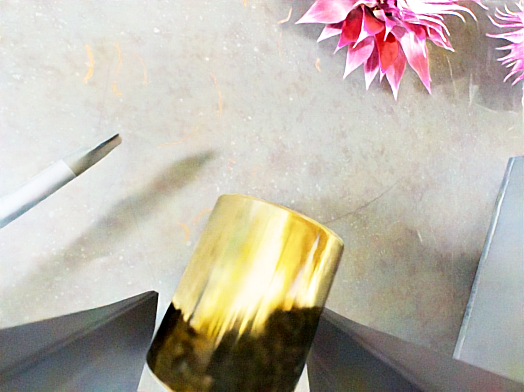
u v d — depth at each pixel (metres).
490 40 0.190
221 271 0.080
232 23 0.126
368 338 0.065
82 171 0.087
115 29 0.109
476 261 0.169
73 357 0.053
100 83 0.105
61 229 0.098
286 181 0.129
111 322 0.066
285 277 0.078
